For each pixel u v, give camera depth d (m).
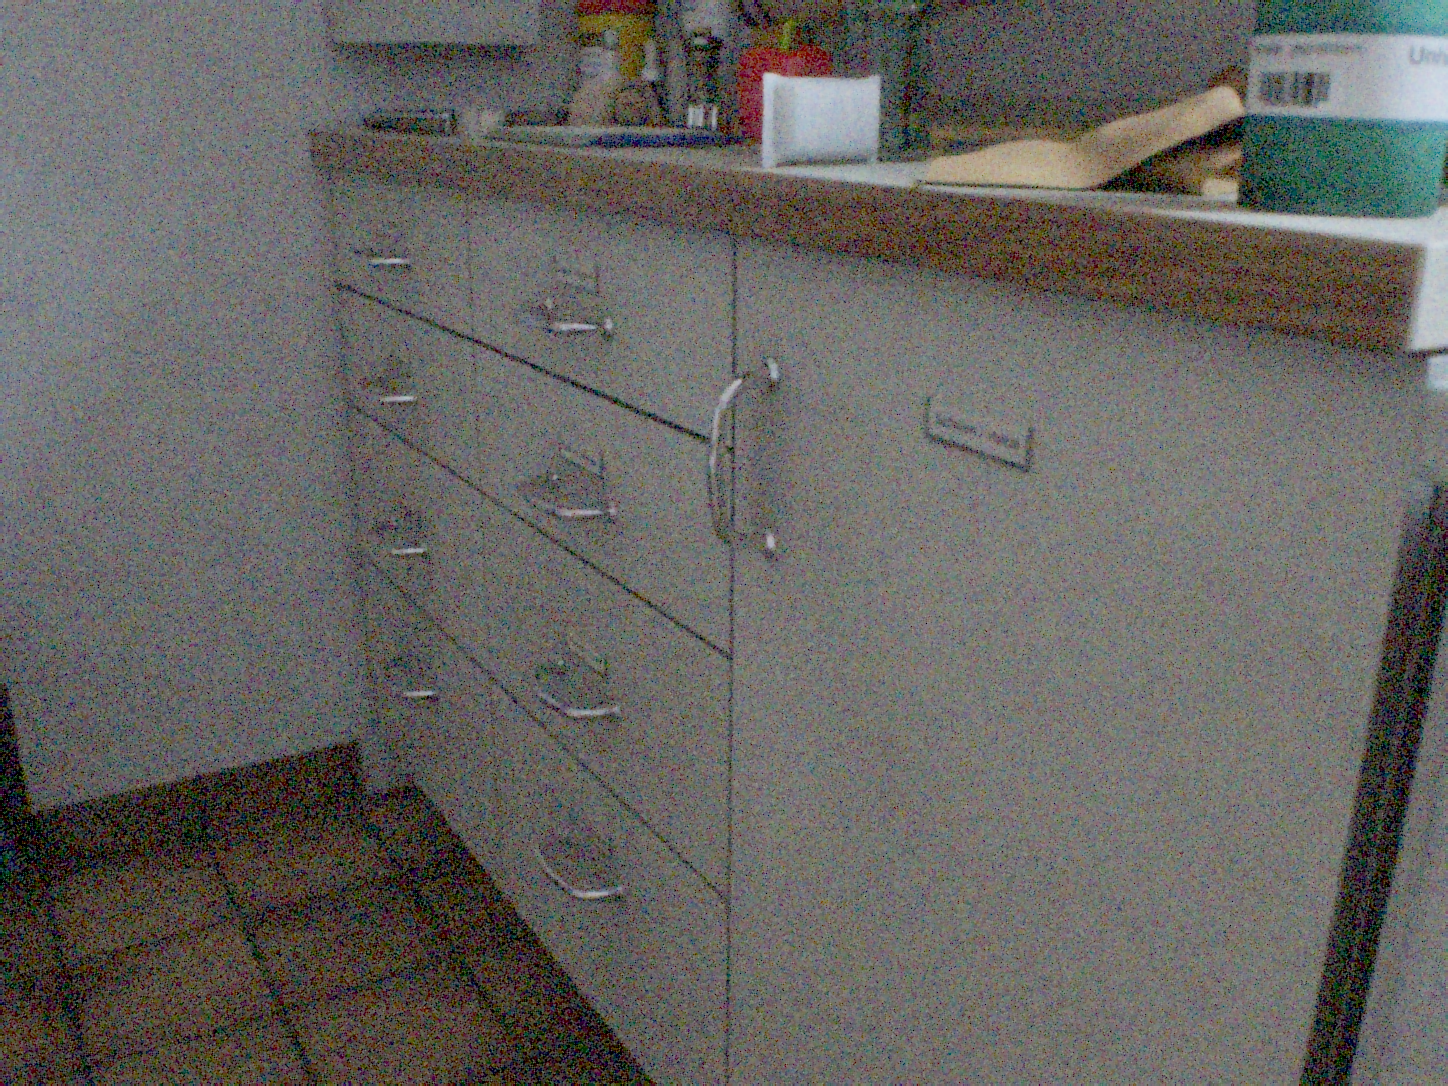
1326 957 0.557
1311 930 0.560
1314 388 0.520
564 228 1.087
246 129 1.596
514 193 1.113
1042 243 0.606
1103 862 0.664
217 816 1.808
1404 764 0.541
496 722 1.422
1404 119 0.526
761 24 1.392
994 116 1.366
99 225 1.543
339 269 1.673
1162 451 0.591
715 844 1.027
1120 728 0.640
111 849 1.745
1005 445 0.678
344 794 1.895
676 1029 1.146
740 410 0.895
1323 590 0.531
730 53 1.609
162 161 1.558
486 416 1.305
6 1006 1.453
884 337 0.750
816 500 0.834
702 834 1.043
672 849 1.102
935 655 0.755
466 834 1.581
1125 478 0.613
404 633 1.672
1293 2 0.533
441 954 1.562
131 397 1.614
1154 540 0.604
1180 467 0.584
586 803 1.240
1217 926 0.605
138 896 1.663
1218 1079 0.618
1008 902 0.733
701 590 0.982
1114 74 1.250
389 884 1.700
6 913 1.621
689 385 0.950
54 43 1.466
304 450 1.740
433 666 1.587
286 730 1.833
